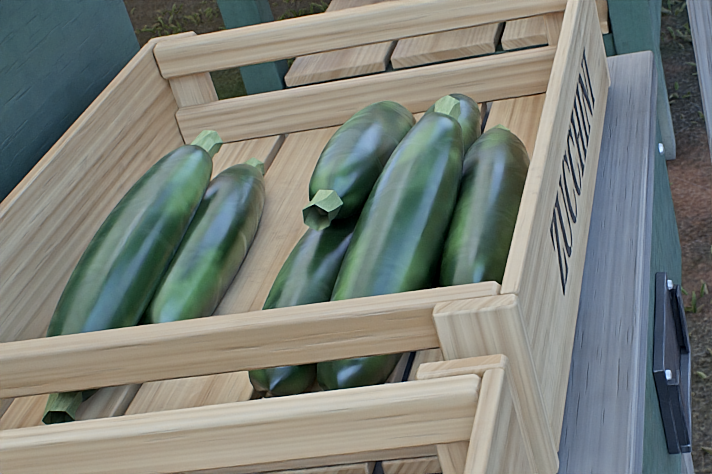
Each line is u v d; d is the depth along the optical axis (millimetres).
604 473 579
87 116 850
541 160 647
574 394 633
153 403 689
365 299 569
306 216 709
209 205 790
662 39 2656
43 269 776
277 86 2230
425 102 935
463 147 753
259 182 849
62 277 795
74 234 814
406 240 673
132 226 723
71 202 816
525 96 925
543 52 907
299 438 515
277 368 645
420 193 697
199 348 584
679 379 744
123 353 590
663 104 2161
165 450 526
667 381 742
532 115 894
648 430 686
